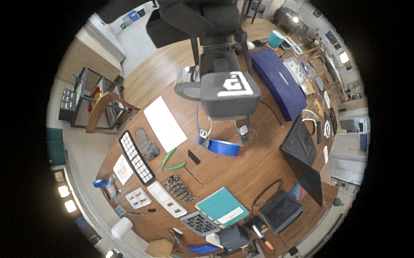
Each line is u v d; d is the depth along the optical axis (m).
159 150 0.322
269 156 0.327
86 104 0.549
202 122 0.333
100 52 0.428
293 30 0.936
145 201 0.317
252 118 0.333
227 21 0.050
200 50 1.124
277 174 0.324
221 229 0.304
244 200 0.321
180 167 0.319
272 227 0.181
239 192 0.323
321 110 0.324
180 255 0.297
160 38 0.058
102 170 0.325
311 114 0.333
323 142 0.326
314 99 0.336
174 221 0.317
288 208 0.205
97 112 0.379
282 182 0.318
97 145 0.607
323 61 0.683
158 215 0.318
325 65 0.693
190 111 0.334
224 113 0.083
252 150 0.329
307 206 0.636
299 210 0.160
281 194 0.296
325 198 0.409
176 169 0.327
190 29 0.057
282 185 0.321
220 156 0.328
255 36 1.144
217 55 0.093
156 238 0.307
